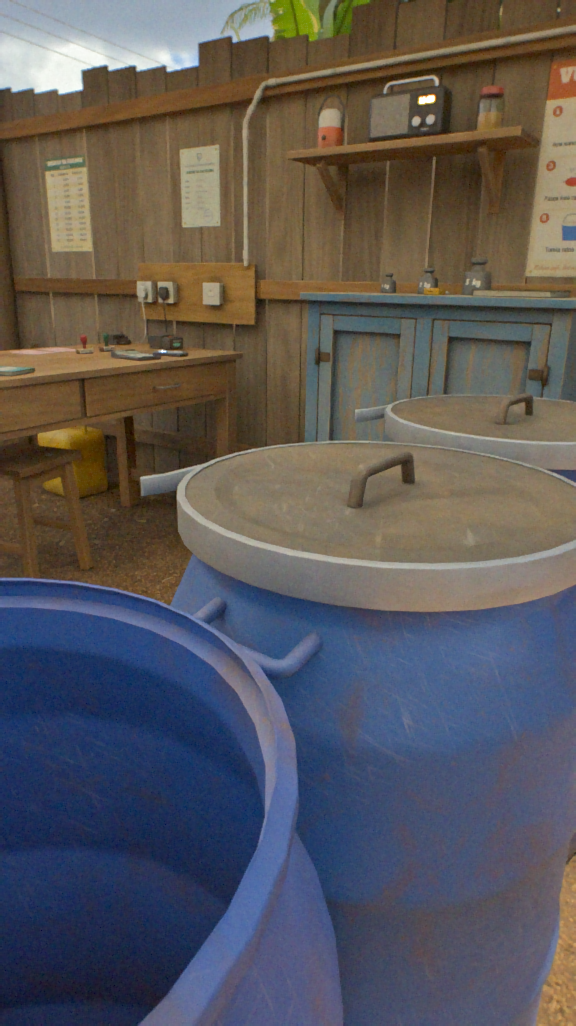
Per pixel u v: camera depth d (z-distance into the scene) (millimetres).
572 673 623
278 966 307
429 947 630
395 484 774
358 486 687
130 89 2887
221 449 2786
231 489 742
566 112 2007
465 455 888
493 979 676
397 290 2397
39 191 3360
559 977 1051
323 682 573
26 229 3485
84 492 3328
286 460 865
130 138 2954
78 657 536
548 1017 993
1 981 688
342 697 568
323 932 376
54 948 688
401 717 560
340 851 599
